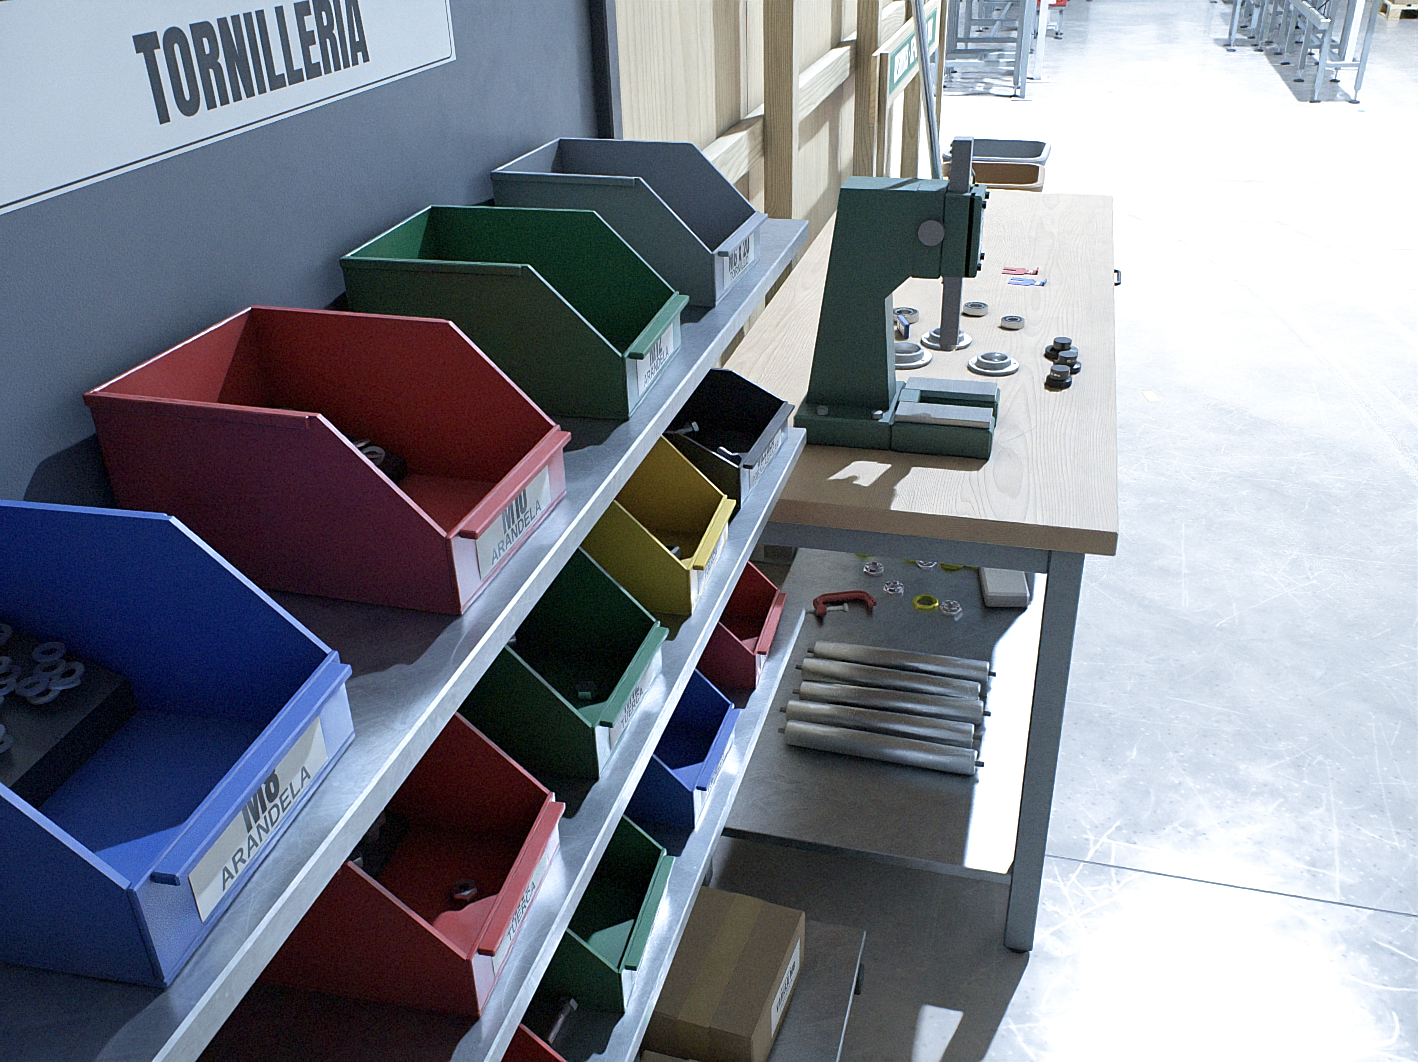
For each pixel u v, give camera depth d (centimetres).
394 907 81.0
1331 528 358.4
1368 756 270.1
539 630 121.6
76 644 66.8
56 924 51.1
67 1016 50.7
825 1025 192.9
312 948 84.8
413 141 113.5
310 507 75.6
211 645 64.7
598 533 125.9
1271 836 249.4
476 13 122.7
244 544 78.6
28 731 62.1
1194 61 1093.3
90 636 66.3
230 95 88.4
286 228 96.4
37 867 49.6
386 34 107.2
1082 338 247.6
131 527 62.1
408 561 75.5
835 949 206.0
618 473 94.6
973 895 237.5
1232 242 610.3
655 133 234.3
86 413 78.3
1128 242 615.6
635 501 142.6
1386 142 791.6
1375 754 270.7
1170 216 655.0
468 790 97.7
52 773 61.9
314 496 75.1
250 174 91.5
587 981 117.9
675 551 136.5
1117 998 215.7
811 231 389.8
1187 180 721.6
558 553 84.3
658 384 108.8
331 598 78.7
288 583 79.1
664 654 122.2
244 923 54.8
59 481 76.8
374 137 107.1
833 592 300.6
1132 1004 214.6
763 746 249.8
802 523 191.0
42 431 75.1
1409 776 264.1
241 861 56.3
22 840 49.0
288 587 79.3
